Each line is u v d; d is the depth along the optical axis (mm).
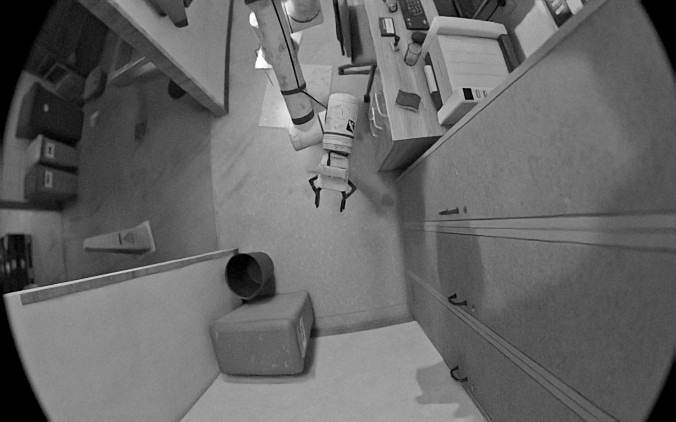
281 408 871
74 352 355
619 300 195
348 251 1717
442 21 772
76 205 1725
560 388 297
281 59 638
